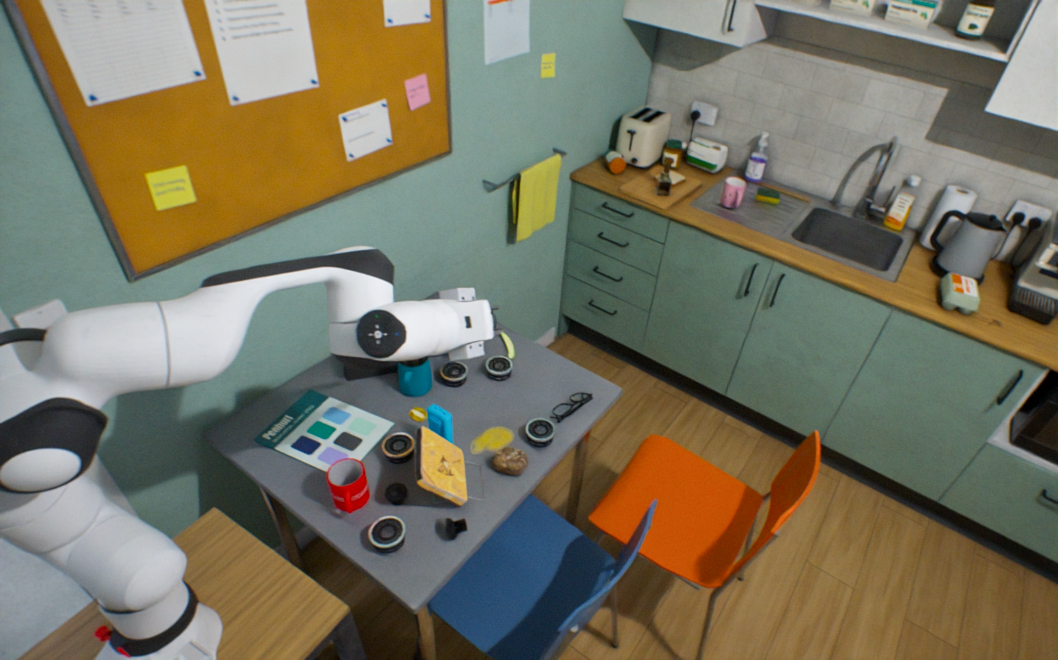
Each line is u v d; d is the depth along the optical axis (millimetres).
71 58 963
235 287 765
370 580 1978
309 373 1663
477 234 2116
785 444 2617
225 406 1535
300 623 1164
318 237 1549
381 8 1396
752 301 2289
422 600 1205
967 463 2110
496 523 1357
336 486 1283
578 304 2843
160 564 859
